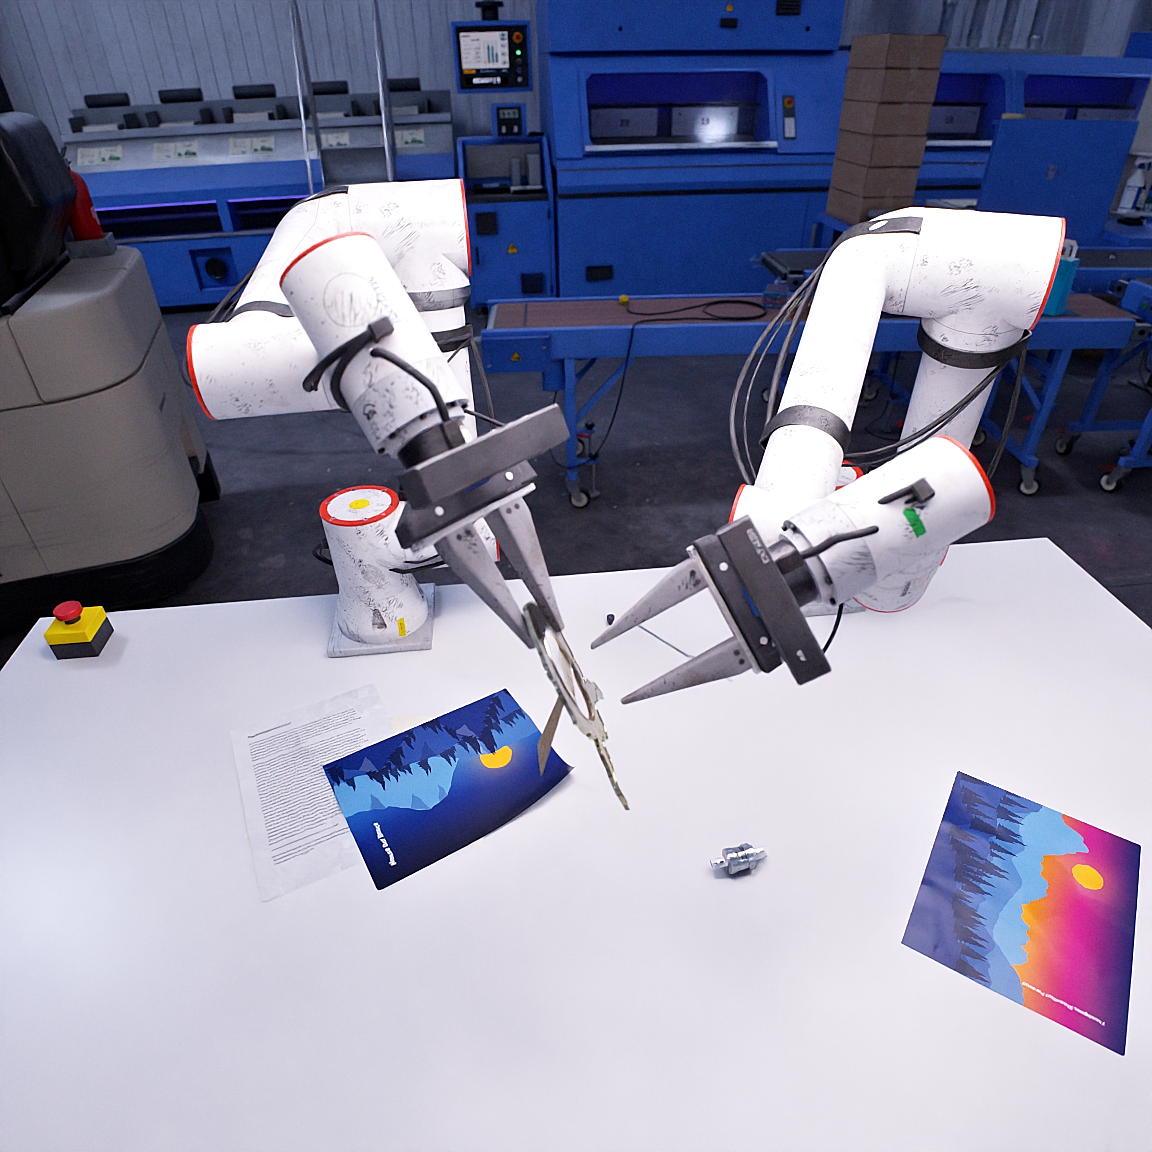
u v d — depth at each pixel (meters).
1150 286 3.111
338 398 0.524
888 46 3.546
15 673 1.130
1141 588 2.771
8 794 0.938
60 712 1.060
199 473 3.019
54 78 6.183
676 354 2.953
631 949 0.767
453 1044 0.693
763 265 3.770
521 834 0.884
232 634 1.201
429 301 0.921
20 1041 0.692
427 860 0.856
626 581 1.304
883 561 0.540
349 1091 0.660
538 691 1.083
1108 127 3.700
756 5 4.923
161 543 2.559
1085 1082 0.649
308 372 0.591
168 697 1.083
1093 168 3.817
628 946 0.769
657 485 3.492
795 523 0.556
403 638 1.162
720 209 5.370
